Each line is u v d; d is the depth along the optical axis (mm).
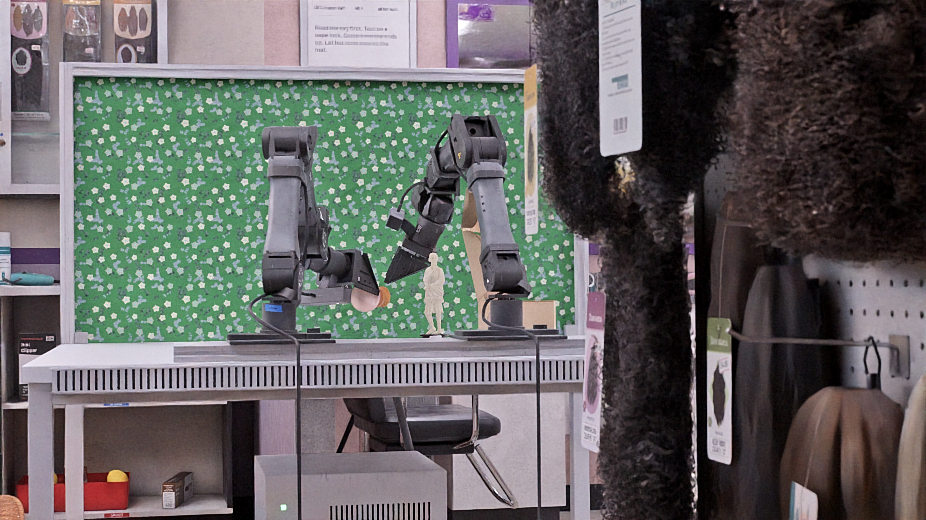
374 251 3737
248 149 3685
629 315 1596
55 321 5605
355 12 5842
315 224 3011
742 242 1468
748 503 1403
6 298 5331
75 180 3609
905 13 1088
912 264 1237
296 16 5805
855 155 1143
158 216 3643
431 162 3216
